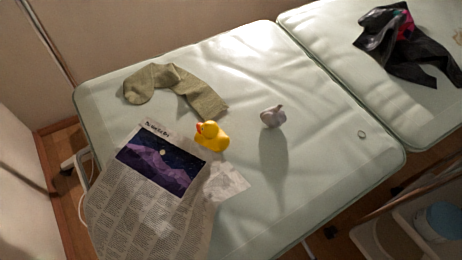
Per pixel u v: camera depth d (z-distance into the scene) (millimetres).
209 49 810
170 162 604
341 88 777
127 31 1196
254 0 1463
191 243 497
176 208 544
